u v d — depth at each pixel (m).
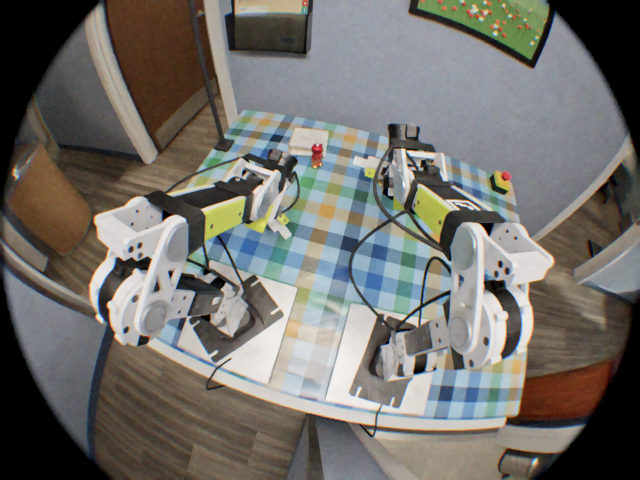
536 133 0.756
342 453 0.557
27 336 0.417
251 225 0.434
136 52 1.090
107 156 1.861
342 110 1.036
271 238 0.686
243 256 0.656
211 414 1.030
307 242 0.687
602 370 0.440
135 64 1.147
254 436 0.999
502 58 0.577
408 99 0.891
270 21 0.693
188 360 0.516
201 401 1.058
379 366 0.462
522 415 0.890
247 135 0.880
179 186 1.702
